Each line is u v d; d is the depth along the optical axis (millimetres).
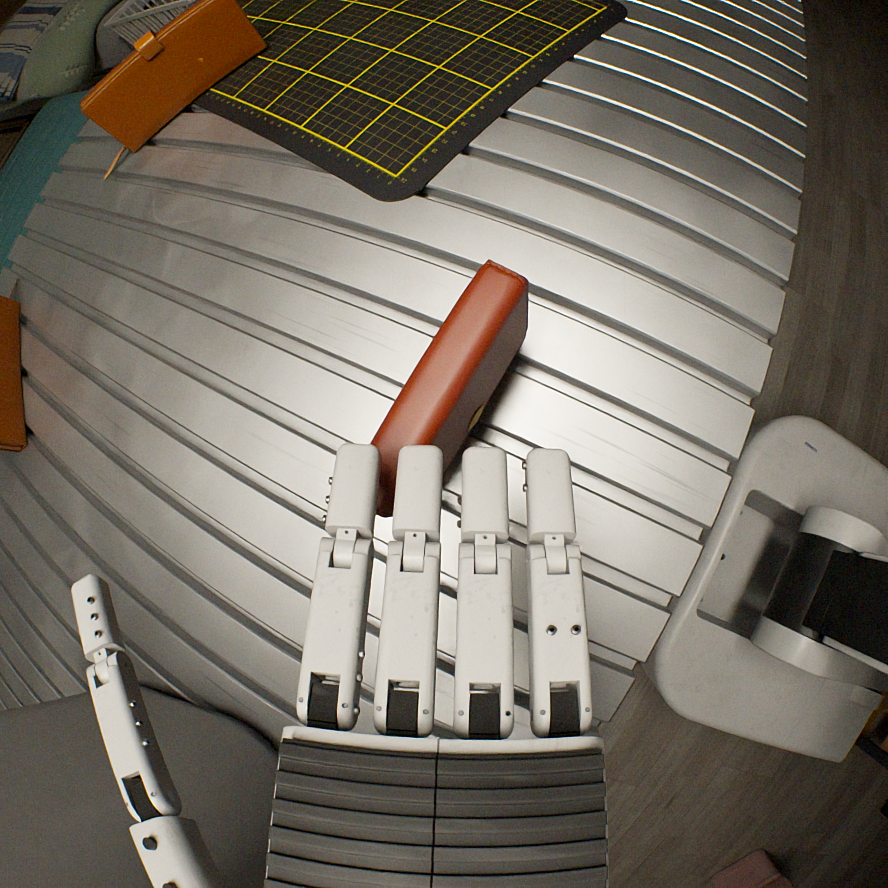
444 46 291
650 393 251
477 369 181
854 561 401
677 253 255
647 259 258
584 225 265
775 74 253
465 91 283
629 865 903
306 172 296
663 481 246
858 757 820
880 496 584
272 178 300
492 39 286
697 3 269
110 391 308
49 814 96
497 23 287
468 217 275
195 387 292
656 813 917
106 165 339
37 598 305
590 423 255
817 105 1005
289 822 79
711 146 261
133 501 292
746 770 891
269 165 302
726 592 763
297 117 301
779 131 250
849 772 818
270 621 270
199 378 305
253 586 273
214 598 283
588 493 251
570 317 262
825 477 607
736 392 255
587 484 264
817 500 606
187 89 306
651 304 255
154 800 86
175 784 166
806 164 1003
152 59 252
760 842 841
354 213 286
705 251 253
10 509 328
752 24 260
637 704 963
